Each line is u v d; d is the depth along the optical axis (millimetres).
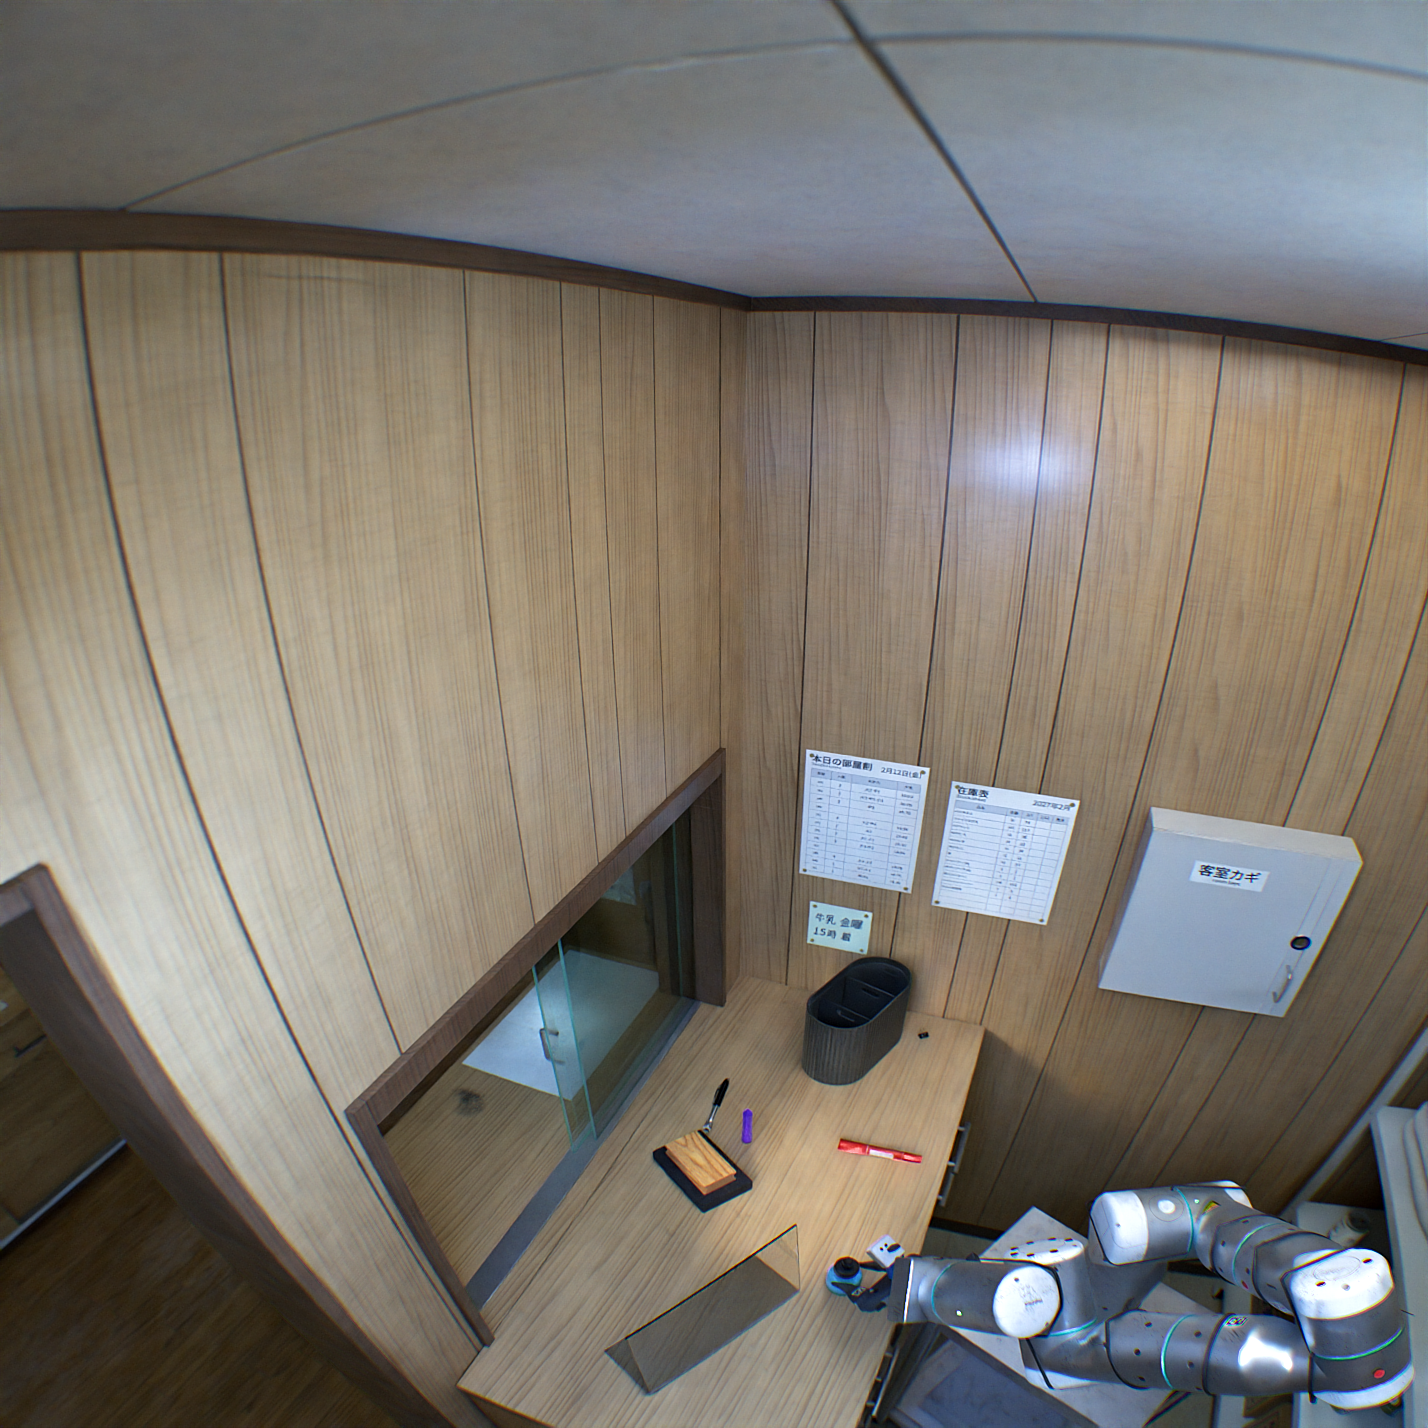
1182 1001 1396
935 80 256
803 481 1290
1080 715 1314
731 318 1142
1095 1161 1776
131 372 408
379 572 651
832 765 1516
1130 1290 998
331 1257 709
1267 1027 1452
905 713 1421
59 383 369
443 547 717
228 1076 581
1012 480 1180
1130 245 557
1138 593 1192
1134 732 1294
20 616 387
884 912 1633
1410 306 589
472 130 316
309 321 515
